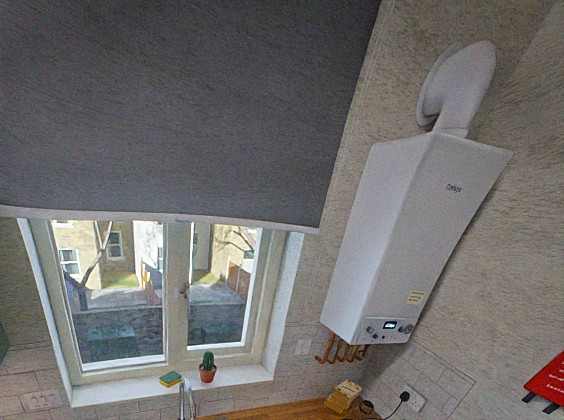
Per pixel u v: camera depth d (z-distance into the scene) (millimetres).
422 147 755
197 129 712
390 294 1075
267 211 927
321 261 1155
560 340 885
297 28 672
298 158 840
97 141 662
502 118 954
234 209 889
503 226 967
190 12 603
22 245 758
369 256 997
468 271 1084
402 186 820
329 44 708
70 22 564
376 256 968
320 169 883
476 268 1057
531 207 906
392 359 1540
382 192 885
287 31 669
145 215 806
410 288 1089
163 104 661
